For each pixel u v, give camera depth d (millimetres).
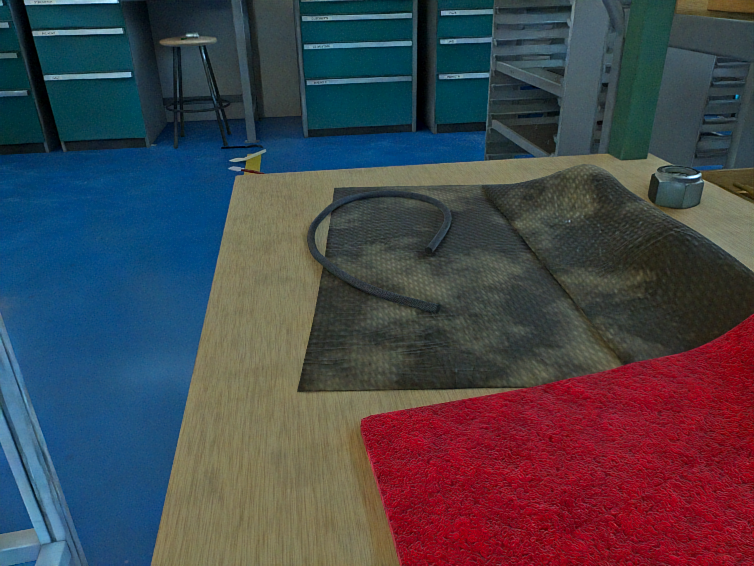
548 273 398
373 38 3641
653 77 596
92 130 3597
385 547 212
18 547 951
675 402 270
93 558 1092
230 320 354
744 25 829
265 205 528
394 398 286
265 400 287
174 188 2985
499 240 448
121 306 1926
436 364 308
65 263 2223
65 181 3119
